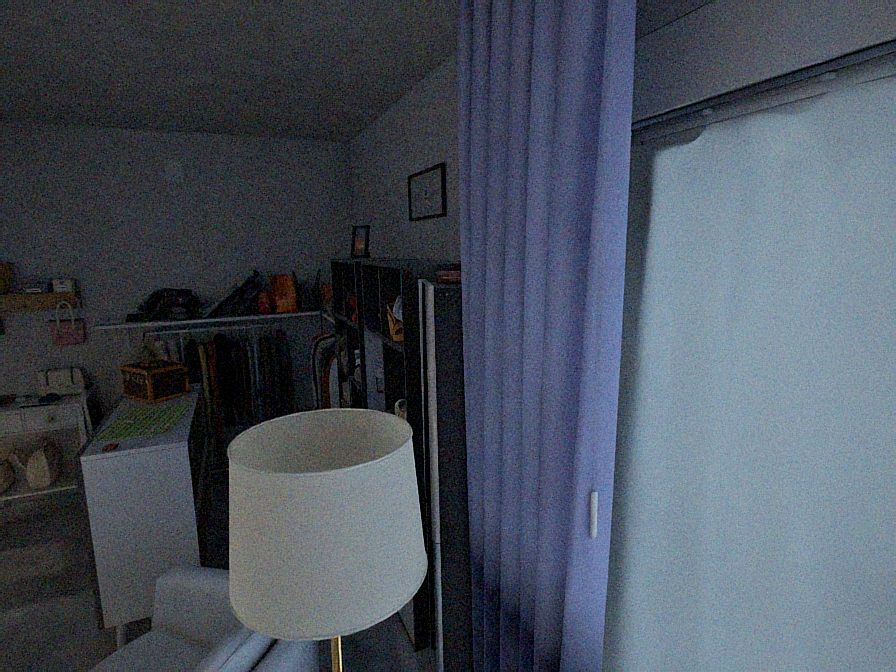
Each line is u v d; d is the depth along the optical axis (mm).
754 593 1235
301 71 2644
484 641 1607
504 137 1258
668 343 1383
